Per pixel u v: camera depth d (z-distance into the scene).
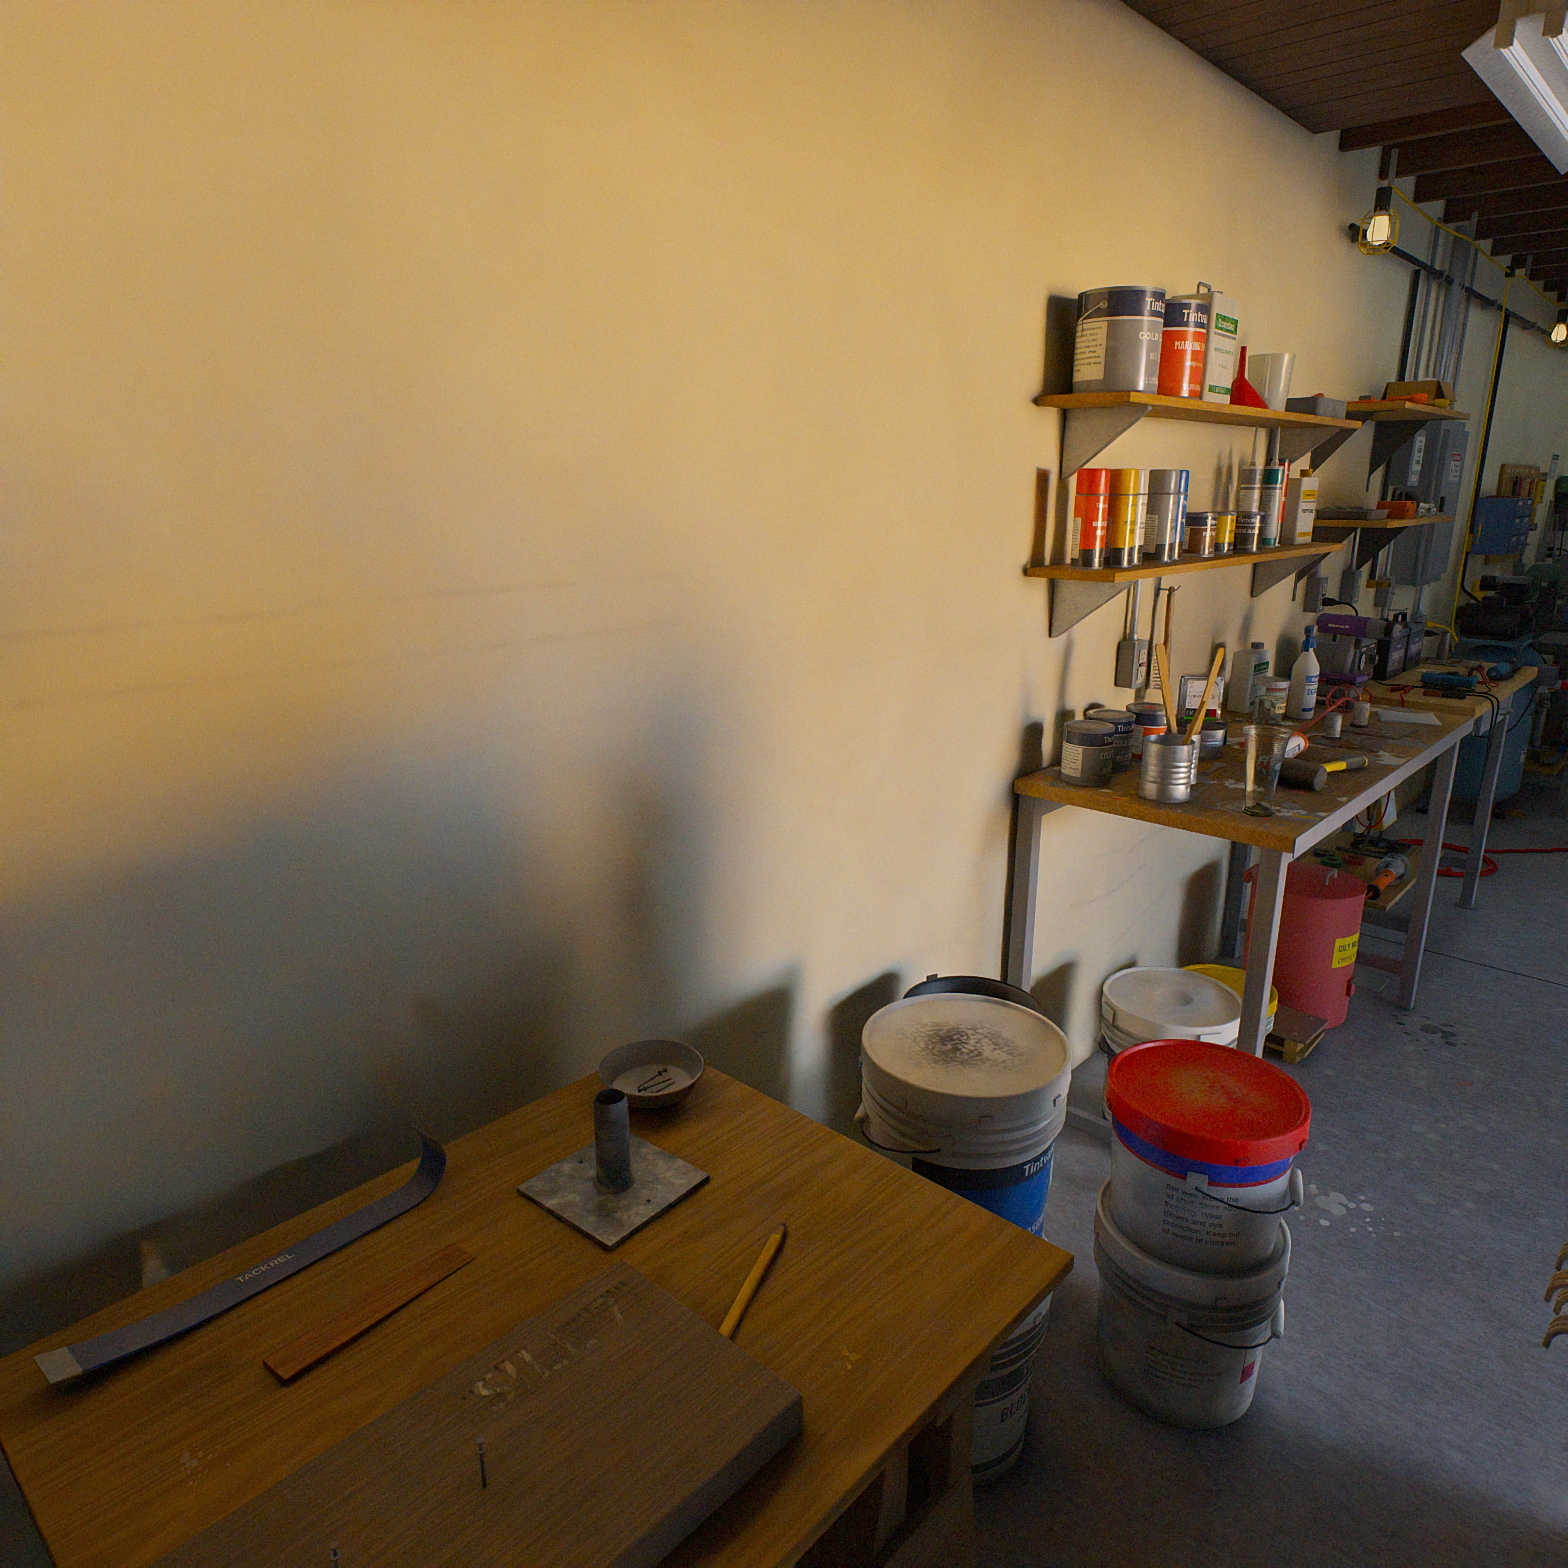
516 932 1.471
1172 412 2.373
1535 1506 1.680
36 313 0.960
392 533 1.239
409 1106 1.397
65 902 1.062
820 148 1.619
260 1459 0.867
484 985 1.449
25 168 0.935
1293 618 3.565
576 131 1.316
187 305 1.045
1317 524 3.354
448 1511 0.782
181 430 1.061
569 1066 1.587
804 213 1.619
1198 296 2.378
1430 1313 2.068
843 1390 0.934
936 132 1.806
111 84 0.969
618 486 1.460
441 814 1.353
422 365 1.228
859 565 1.866
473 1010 1.443
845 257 1.701
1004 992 2.088
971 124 1.869
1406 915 3.963
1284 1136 1.655
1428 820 3.115
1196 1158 1.664
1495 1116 2.710
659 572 1.540
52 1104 1.087
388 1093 1.370
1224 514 2.655
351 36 1.109
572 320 1.361
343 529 1.196
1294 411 2.880
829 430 1.747
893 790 2.064
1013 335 2.079
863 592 1.887
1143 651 2.647
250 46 1.044
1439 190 3.622
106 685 1.054
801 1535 0.805
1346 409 3.238
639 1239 1.118
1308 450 3.057
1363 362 3.609
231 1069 1.215
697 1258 1.091
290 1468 0.859
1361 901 3.077
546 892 1.497
